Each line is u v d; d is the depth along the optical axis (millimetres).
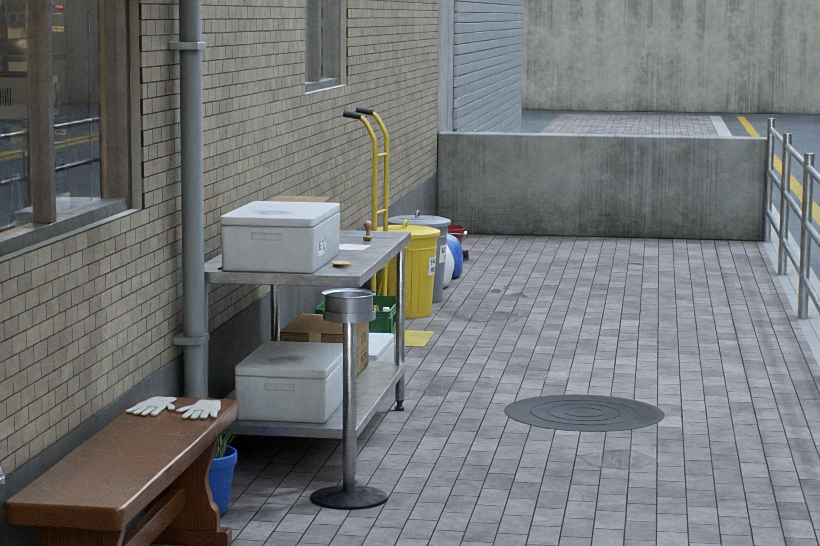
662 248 11917
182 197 5722
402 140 10854
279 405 5944
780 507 5641
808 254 9121
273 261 5810
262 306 7059
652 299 9771
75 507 4121
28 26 4632
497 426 6732
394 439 6516
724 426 6754
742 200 12312
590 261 11264
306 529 5370
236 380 5954
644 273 10755
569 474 6034
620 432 6647
